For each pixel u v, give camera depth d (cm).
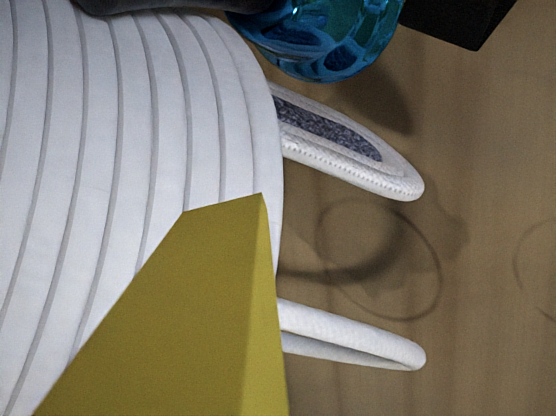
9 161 24.7
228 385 6.5
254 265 9.1
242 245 10.0
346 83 42.6
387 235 46.1
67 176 25.4
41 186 25.0
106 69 27.6
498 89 38.1
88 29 28.5
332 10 35.5
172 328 8.0
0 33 26.3
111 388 7.0
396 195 35.9
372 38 37.0
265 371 7.8
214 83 29.9
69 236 25.1
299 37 35.8
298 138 33.1
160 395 6.6
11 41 26.4
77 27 28.5
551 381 44.6
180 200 26.9
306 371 55.8
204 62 30.3
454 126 40.3
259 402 6.9
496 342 45.4
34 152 25.1
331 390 55.3
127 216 25.9
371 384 52.8
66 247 25.1
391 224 45.5
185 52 30.1
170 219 26.6
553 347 43.5
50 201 25.0
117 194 26.0
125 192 26.1
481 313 45.0
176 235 11.3
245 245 10.0
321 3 35.1
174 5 31.5
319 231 48.8
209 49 31.1
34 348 24.8
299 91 44.6
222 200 27.7
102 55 27.9
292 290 52.7
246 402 6.3
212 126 28.5
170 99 28.2
